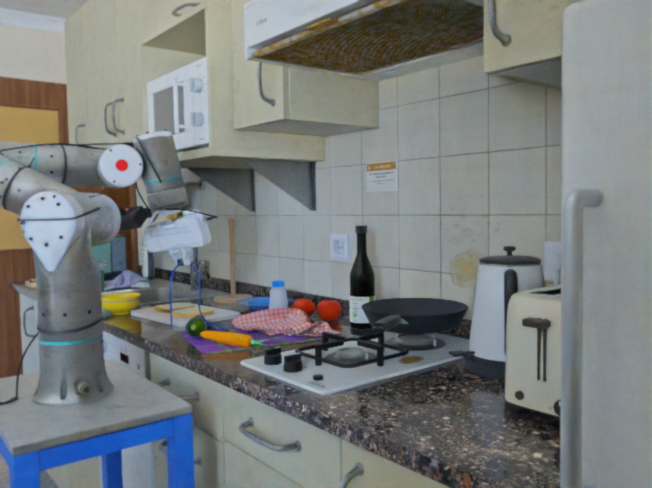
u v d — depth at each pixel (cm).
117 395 123.6
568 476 57.0
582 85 59.0
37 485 99.8
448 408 95.2
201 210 258.1
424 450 79.1
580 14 58.8
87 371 121.1
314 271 197.1
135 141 145.9
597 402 59.4
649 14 53.8
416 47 136.1
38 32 373.3
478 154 143.8
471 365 114.5
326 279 192.4
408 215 162.8
